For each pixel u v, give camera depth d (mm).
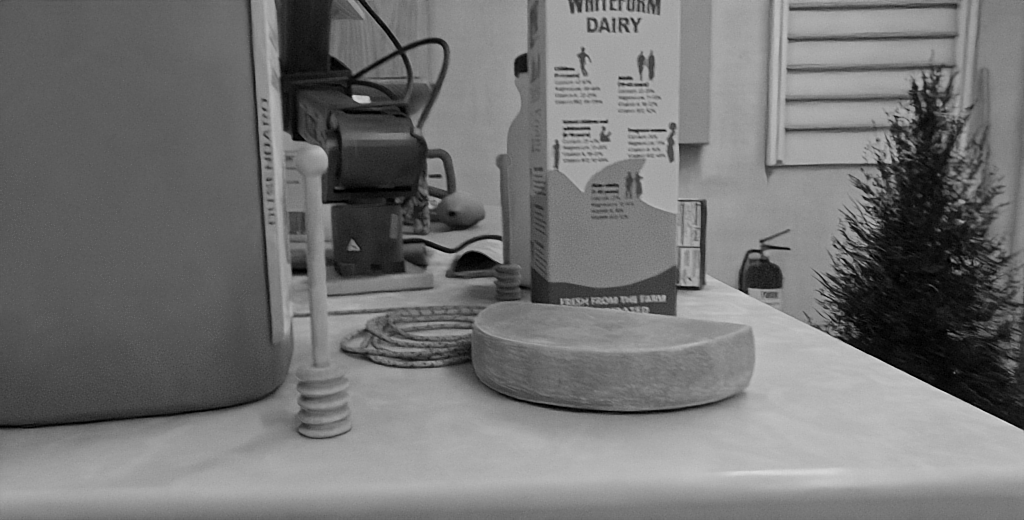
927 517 219
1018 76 2566
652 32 404
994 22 2537
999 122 2589
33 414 271
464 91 2547
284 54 792
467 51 2527
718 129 2579
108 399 276
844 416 270
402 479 224
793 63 2529
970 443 242
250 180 287
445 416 280
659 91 409
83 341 271
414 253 667
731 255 2647
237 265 286
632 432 259
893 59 2532
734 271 2656
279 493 219
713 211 2622
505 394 301
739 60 2544
